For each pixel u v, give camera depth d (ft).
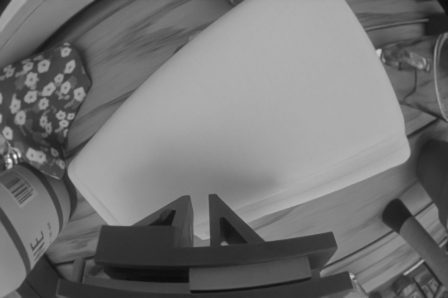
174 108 0.416
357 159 0.436
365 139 0.373
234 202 0.481
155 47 0.648
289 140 0.408
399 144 0.384
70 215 0.785
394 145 0.390
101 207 0.589
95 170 0.524
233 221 0.376
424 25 0.580
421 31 0.593
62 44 0.541
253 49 0.346
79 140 0.736
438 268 0.454
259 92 0.389
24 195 0.514
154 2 0.598
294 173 0.424
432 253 0.513
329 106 0.371
